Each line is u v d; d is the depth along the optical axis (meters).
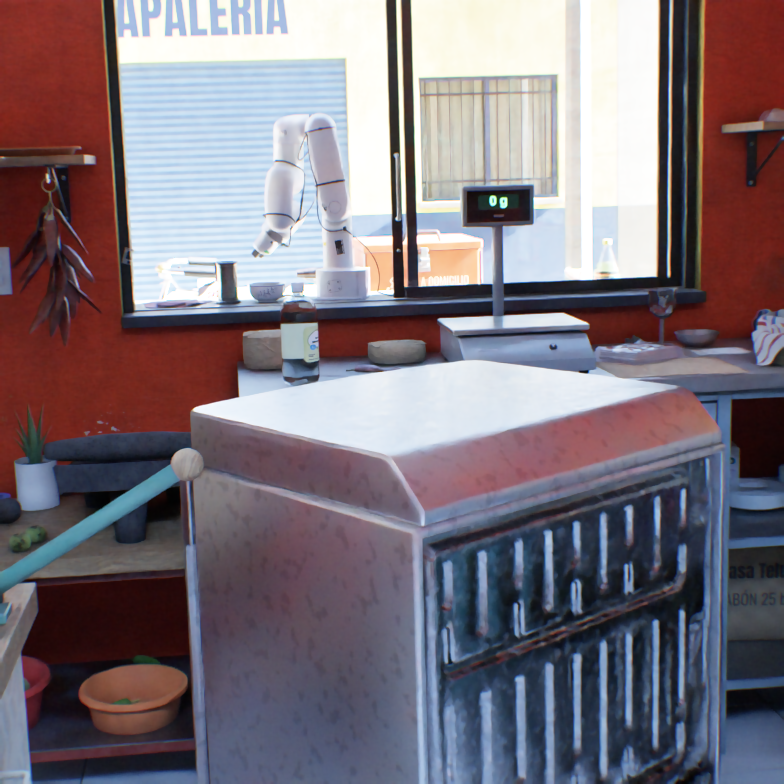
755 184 3.323
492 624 1.898
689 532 2.208
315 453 1.931
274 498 2.004
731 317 3.376
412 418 2.063
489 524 1.892
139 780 2.954
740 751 3.003
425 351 3.142
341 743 1.958
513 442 1.948
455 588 1.837
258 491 2.036
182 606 3.339
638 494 2.100
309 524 1.943
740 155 3.305
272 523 2.018
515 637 1.953
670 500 2.160
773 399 3.428
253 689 2.126
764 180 3.324
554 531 1.969
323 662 1.964
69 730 2.903
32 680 3.031
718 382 2.808
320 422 2.055
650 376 2.822
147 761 3.048
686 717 2.264
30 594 1.613
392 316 3.274
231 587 2.135
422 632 1.792
